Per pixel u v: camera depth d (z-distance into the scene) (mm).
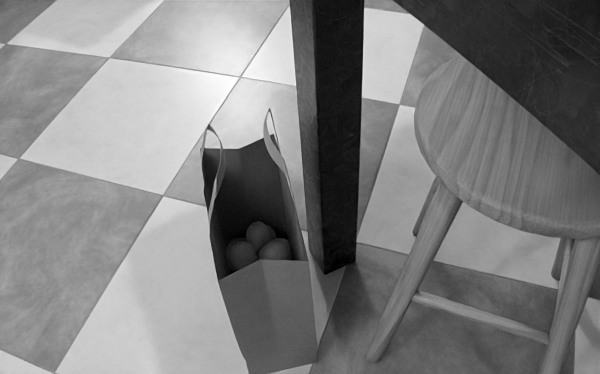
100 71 1492
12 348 930
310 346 837
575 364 845
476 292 953
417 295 738
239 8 1667
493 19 335
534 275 966
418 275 699
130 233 1095
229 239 979
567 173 525
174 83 1425
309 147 791
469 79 634
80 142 1294
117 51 1555
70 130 1328
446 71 646
